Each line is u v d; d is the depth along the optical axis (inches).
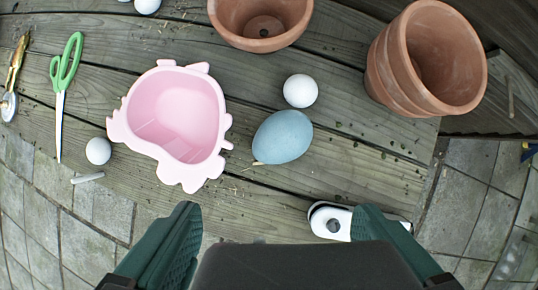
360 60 12.52
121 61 12.79
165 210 13.42
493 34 9.46
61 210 46.21
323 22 12.40
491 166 42.87
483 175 43.11
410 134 12.77
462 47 7.12
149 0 11.03
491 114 20.62
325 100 12.75
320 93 12.73
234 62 12.70
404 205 13.10
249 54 12.65
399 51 6.58
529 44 7.93
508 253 44.42
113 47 12.72
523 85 10.85
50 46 12.75
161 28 12.59
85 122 13.22
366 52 12.47
